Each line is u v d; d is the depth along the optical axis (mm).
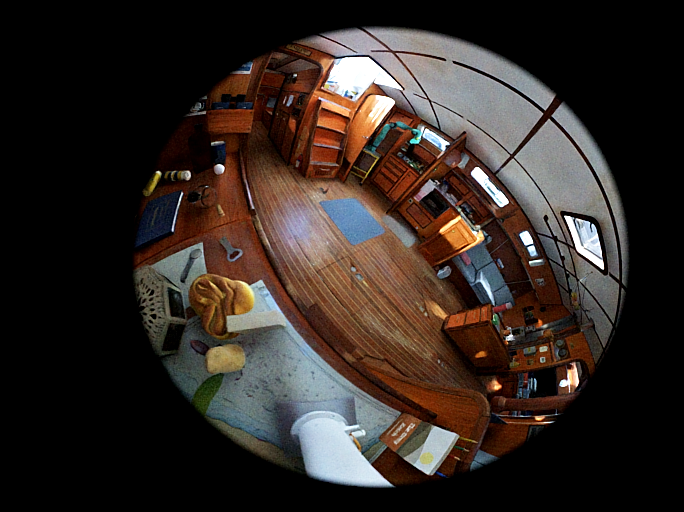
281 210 1216
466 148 1426
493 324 1024
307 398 148
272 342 185
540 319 1280
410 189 1951
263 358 155
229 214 236
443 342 1479
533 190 802
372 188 2682
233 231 232
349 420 142
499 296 2247
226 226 221
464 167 1718
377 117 1232
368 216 2013
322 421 110
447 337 1538
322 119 1139
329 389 184
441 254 2036
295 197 1415
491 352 1108
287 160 1556
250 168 1168
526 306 1789
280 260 987
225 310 133
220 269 180
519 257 1799
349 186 2228
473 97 380
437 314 1707
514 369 985
